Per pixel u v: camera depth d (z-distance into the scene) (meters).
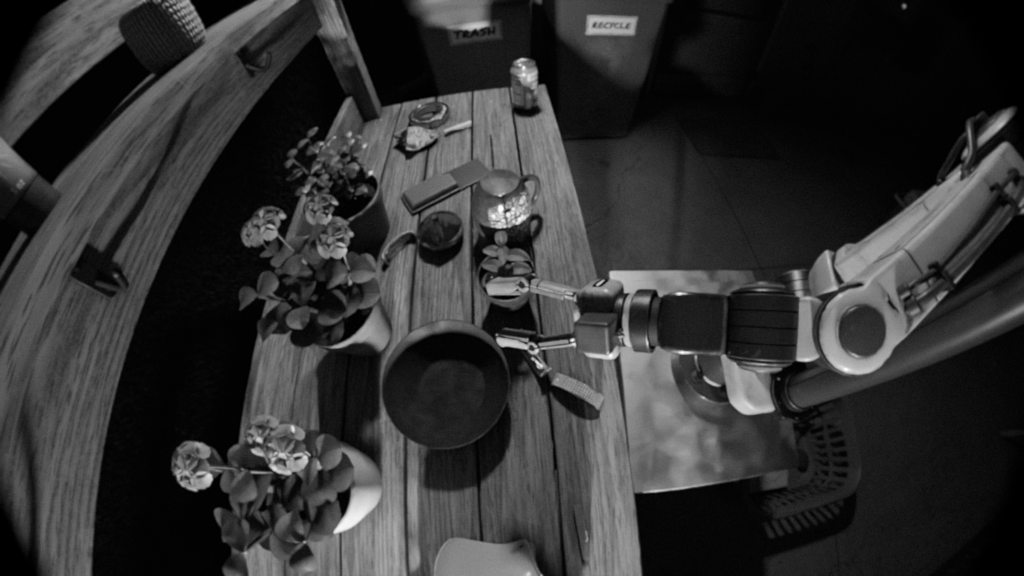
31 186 0.088
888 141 1.930
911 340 0.189
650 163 1.828
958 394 0.945
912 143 1.957
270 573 0.326
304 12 0.489
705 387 0.543
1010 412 0.772
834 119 2.078
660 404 0.582
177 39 0.177
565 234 0.580
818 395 0.321
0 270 0.094
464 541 0.366
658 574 0.922
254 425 0.250
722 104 2.133
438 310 0.531
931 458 0.856
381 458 0.430
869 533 0.803
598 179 1.786
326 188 0.447
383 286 0.561
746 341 0.164
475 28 1.254
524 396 0.458
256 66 0.370
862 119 2.104
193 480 0.174
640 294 0.213
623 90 1.599
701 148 1.861
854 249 0.242
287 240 0.518
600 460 0.409
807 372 0.346
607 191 1.739
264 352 0.428
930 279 0.103
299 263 0.334
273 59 0.426
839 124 2.043
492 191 0.473
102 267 0.189
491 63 1.437
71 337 0.154
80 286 0.166
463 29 1.253
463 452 0.429
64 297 0.150
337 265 0.366
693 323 0.184
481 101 0.809
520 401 0.455
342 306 0.372
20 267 0.084
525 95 0.721
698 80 2.045
